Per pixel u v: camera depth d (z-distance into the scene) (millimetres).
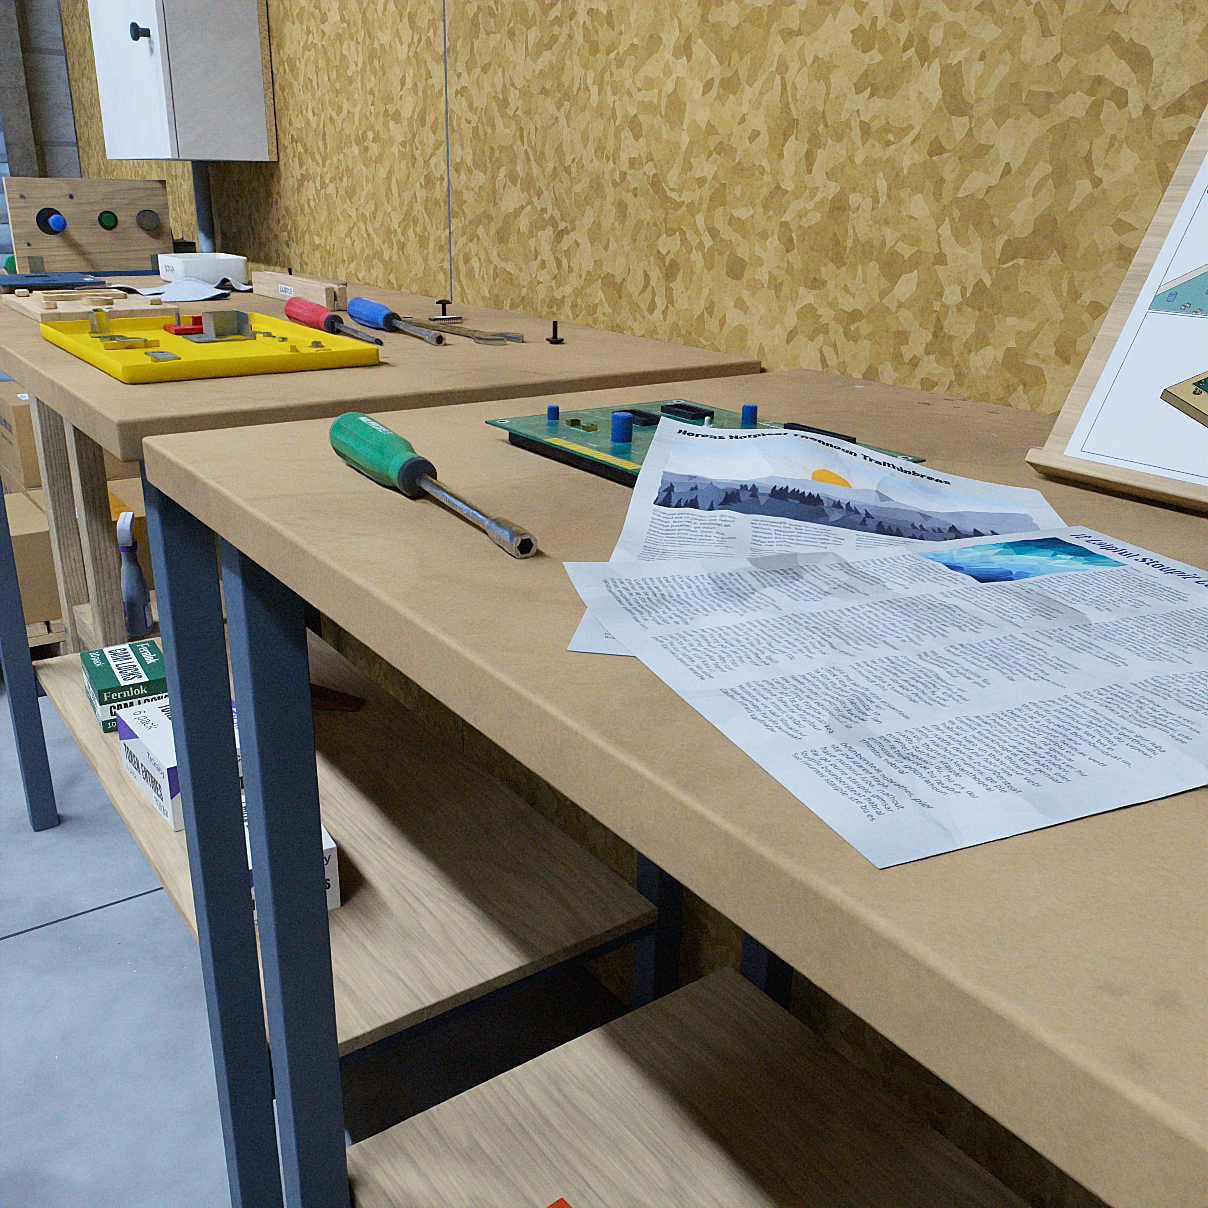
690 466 596
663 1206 916
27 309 1297
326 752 1626
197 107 1884
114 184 2057
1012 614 444
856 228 985
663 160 1171
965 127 880
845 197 988
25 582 2420
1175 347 627
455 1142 972
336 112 1768
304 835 792
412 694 1952
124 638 2093
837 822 300
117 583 2056
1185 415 611
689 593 460
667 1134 985
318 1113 872
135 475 2866
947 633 425
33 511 2546
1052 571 498
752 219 1084
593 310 1318
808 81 997
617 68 1203
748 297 1108
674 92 1139
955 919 262
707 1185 936
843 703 369
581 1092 1029
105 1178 1279
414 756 1620
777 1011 1134
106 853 1889
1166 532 565
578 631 424
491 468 664
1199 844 295
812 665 396
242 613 721
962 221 898
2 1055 1454
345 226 1819
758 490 569
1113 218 799
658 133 1169
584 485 631
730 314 1133
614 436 673
